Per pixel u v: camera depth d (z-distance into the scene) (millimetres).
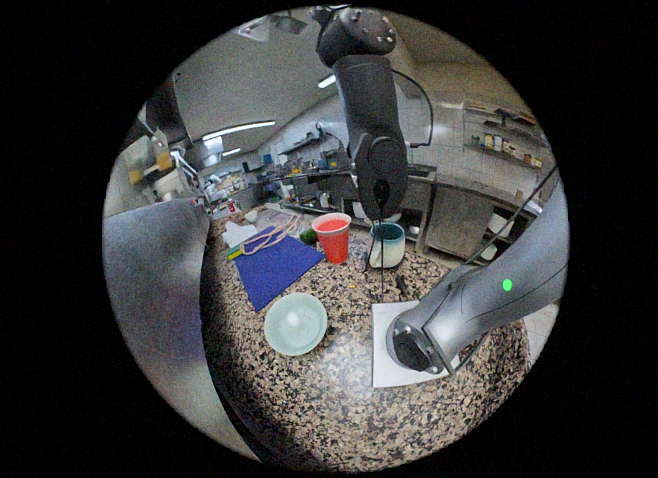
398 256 266
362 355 159
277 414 75
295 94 1195
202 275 372
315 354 169
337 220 346
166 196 214
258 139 2908
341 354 166
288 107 1580
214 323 209
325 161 2016
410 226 1358
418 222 1522
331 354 167
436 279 242
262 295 281
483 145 614
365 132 105
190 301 111
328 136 2026
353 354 163
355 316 221
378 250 244
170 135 339
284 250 426
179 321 66
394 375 112
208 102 528
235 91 624
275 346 148
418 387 92
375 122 94
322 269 336
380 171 126
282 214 742
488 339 92
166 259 94
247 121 1535
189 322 82
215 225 661
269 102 1202
